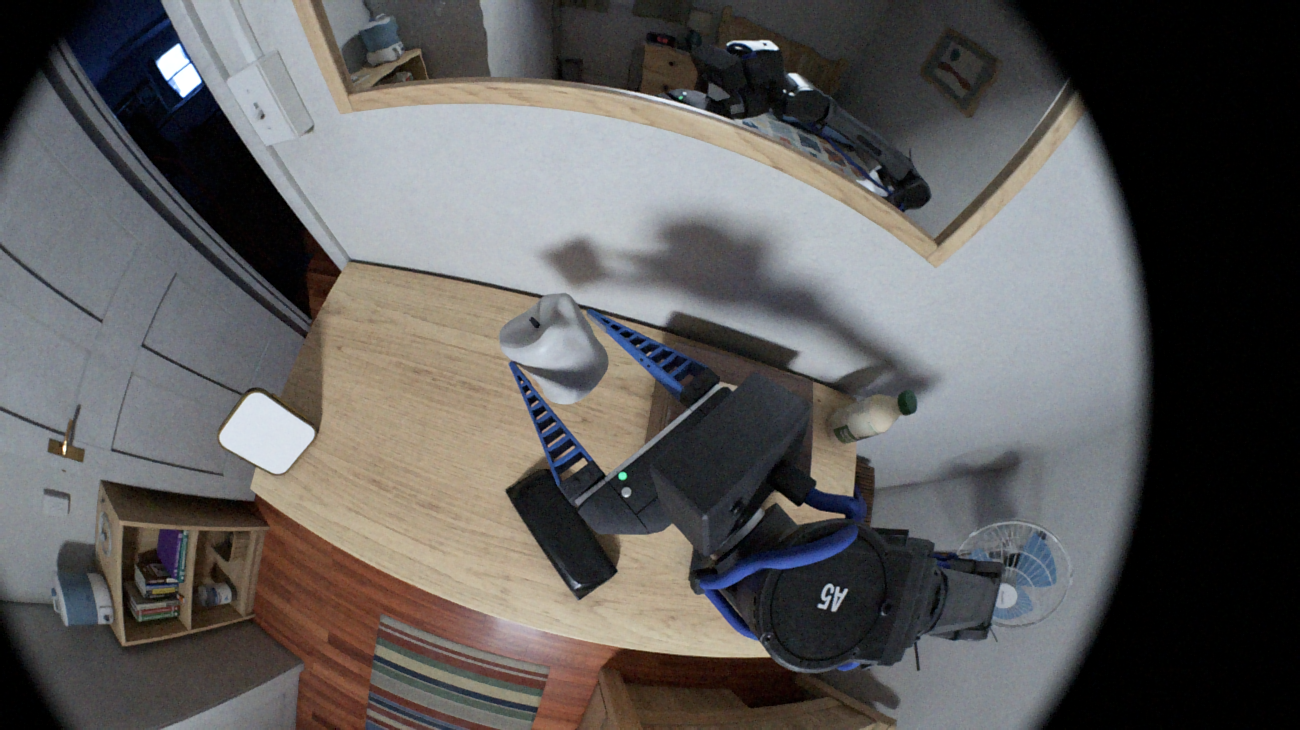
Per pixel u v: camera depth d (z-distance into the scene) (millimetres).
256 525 1070
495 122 258
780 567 88
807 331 392
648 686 952
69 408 273
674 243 347
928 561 87
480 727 892
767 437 109
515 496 414
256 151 290
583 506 192
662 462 122
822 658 67
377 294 532
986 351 214
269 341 1181
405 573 393
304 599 1049
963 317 209
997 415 282
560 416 463
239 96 180
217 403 935
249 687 581
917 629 75
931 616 79
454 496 429
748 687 915
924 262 198
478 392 475
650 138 236
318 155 319
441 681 966
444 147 297
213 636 688
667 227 329
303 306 1512
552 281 492
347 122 268
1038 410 180
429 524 416
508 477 437
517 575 396
